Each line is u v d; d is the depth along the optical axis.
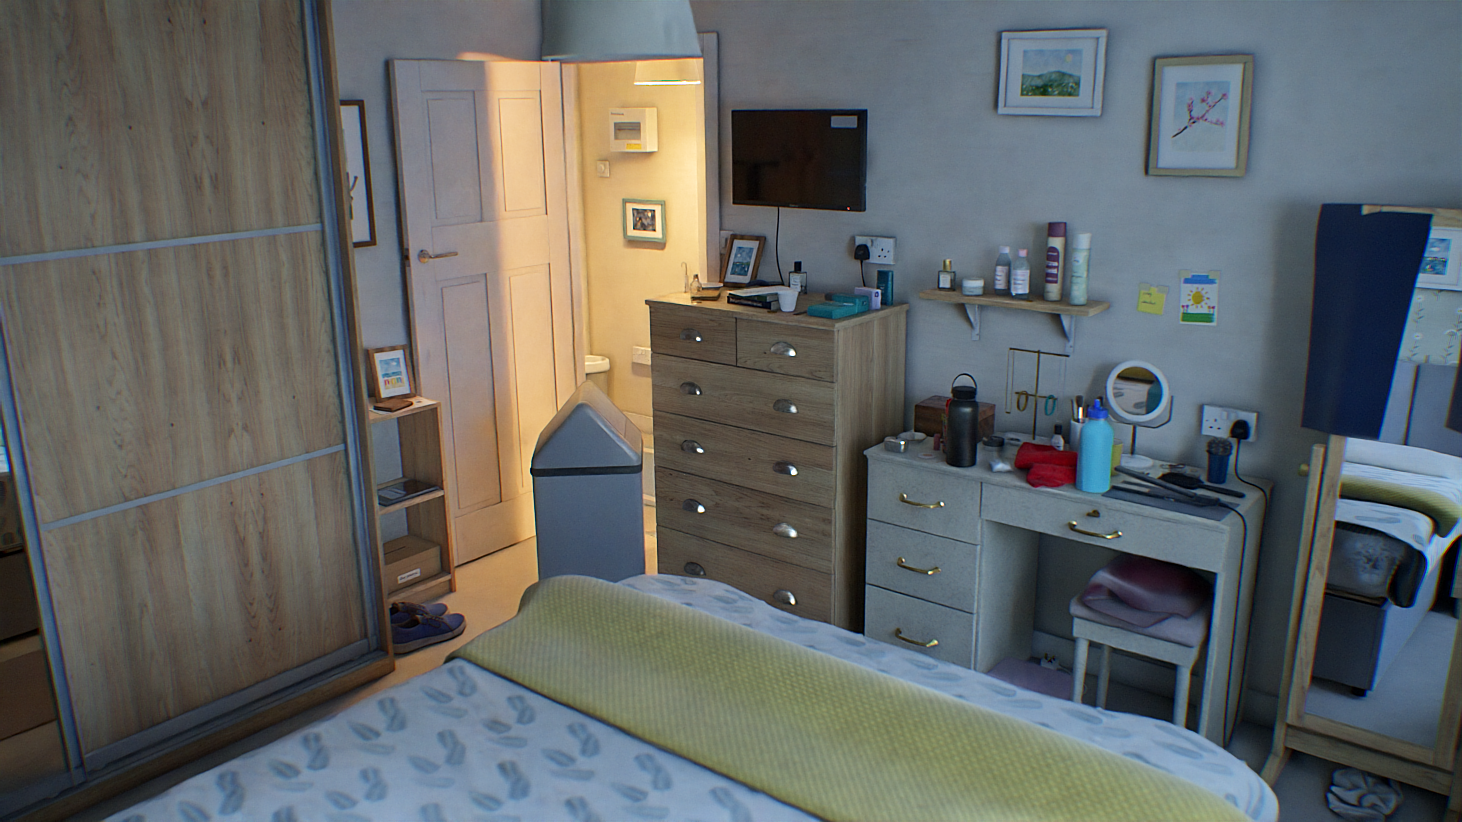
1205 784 1.981
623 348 6.452
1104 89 3.284
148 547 3.125
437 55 4.278
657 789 2.003
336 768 2.067
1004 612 3.578
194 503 3.211
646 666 2.387
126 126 2.907
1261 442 3.219
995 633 3.548
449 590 4.388
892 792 1.947
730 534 3.971
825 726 2.137
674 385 3.986
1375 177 2.897
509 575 4.536
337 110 3.298
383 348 4.179
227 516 3.297
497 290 4.559
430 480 4.311
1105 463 3.112
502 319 4.603
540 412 4.851
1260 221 3.095
